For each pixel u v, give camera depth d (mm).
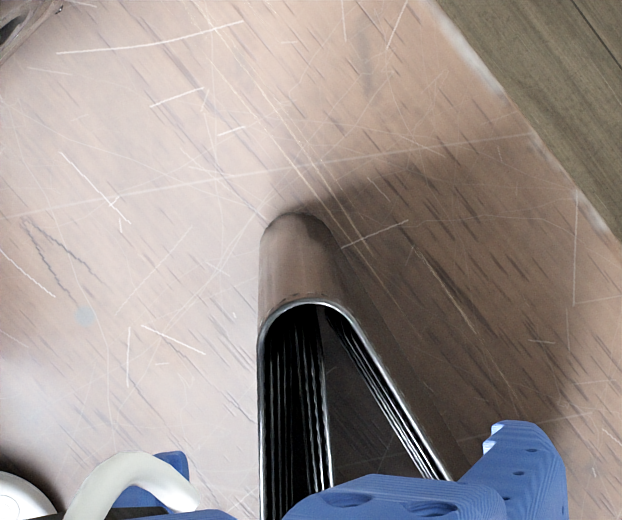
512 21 1121
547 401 295
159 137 275
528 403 295
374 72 275
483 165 281
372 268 285
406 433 209
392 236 284
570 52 1130
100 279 283
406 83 275
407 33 273
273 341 288
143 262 282
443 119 278
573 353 293
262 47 272
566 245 286
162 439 293
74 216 279
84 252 281
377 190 281
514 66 1131
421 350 291
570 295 289
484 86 277
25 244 280
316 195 280
